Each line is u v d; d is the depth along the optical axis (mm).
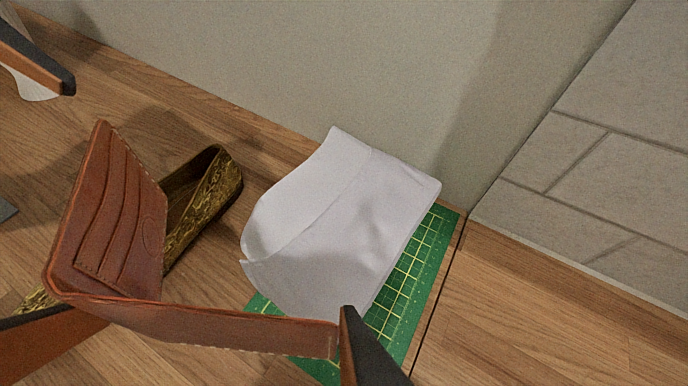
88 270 78
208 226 376
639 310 333
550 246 366
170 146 460
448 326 314
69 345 77
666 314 331
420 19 262
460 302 330
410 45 284
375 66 322
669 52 188
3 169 419
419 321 316
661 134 222
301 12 322
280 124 508
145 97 533
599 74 215
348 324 77
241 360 287
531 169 302
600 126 240
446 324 315
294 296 216
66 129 474
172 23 462
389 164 253
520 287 344
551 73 239
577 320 323
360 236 205
